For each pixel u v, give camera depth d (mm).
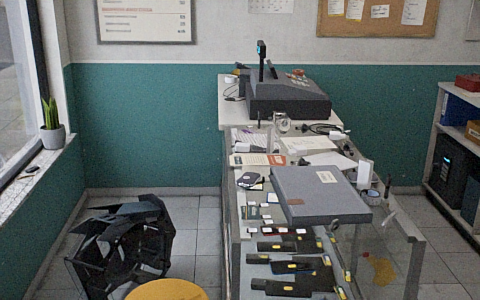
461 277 2669
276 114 2133
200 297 1886
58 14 2922
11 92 6303
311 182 1551
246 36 3141
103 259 2274
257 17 3097
